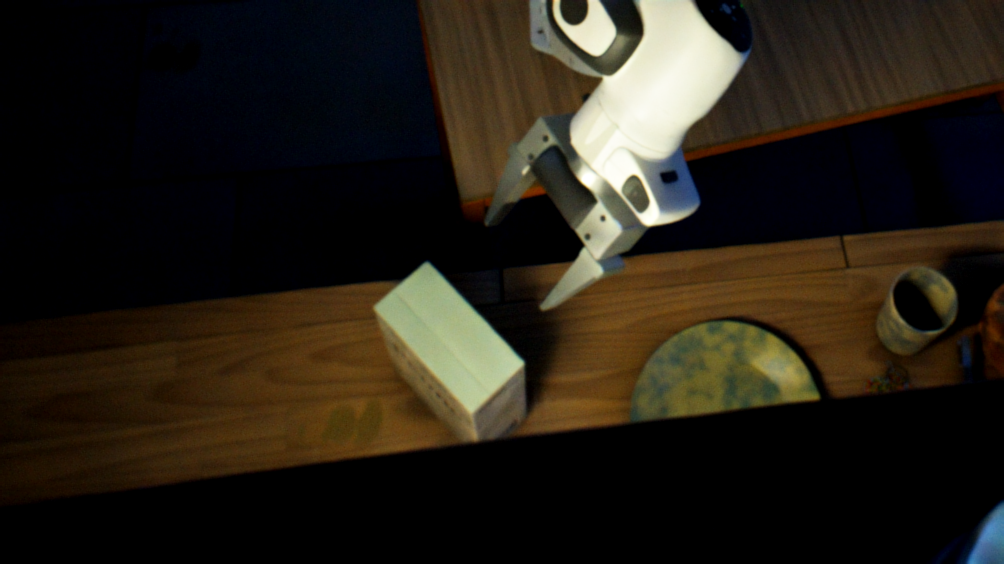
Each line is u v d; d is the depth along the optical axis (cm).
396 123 249.3
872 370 140.9
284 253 232.7
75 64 248.4
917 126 262.8
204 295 227.1
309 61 254.5
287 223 235.9
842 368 140.6
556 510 53.5
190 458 128.1
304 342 135.4
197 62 251.6
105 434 128.5
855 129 260.7
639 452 55.2
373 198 240.4
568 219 107.7
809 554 53.8
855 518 54.8
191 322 135.2
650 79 101.9
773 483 55.1
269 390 132.4
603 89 105.9
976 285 147.8
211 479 52.8
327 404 132.3
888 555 54.1
